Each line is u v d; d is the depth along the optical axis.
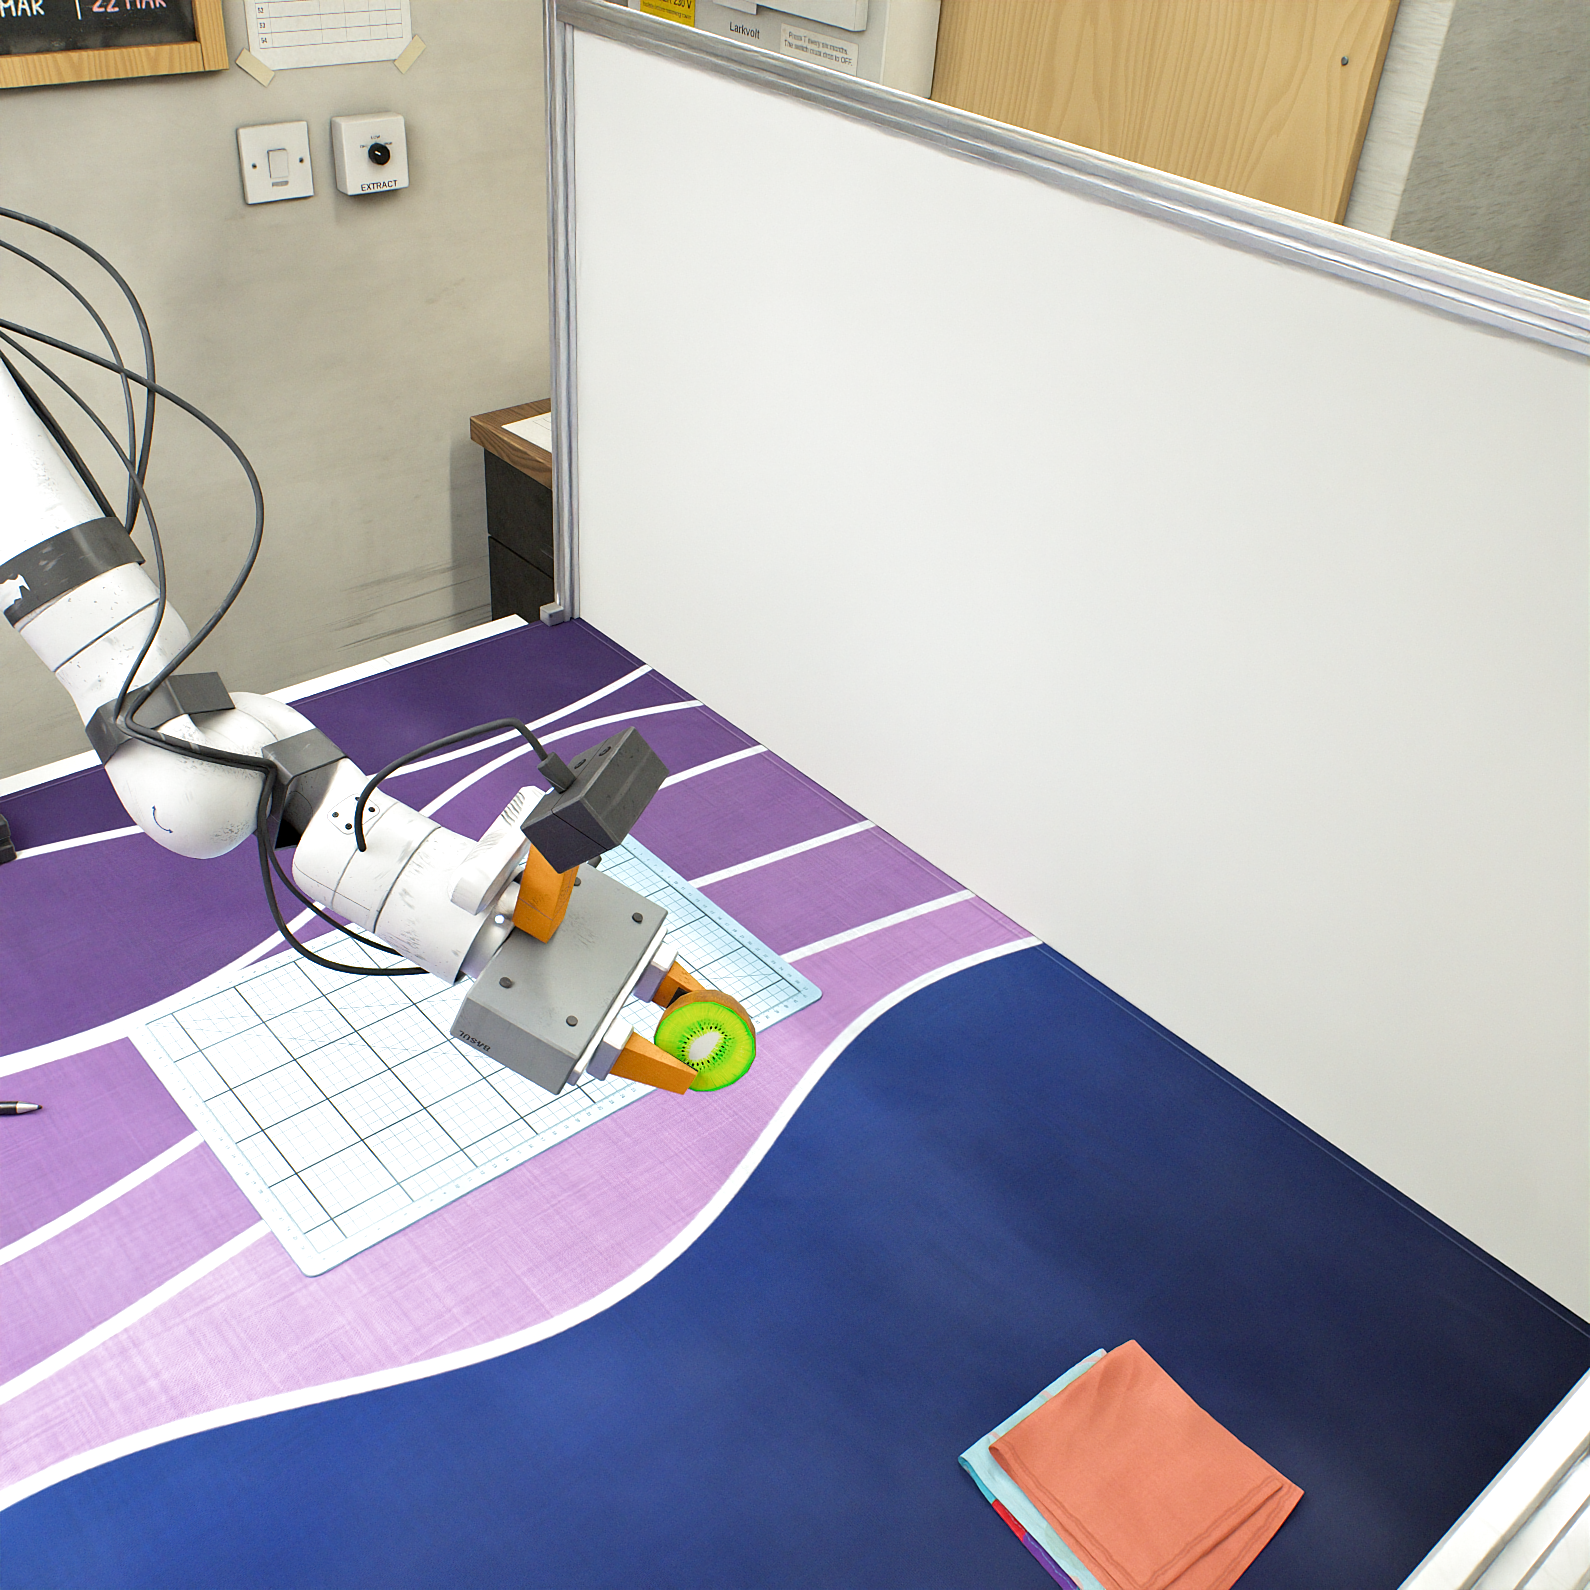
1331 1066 1.172
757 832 1.465
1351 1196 1.156
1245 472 1.054
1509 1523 0.273
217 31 1.794
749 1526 0.920
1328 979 1.146
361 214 2.032
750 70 1.252
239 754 0.842
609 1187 1.116
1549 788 0.968
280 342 2.041
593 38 1.409
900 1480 0.950
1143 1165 1.167
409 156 2.038
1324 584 1.038
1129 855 1.254
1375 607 1.015
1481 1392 1.028
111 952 1.276
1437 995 1.080
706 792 1.511
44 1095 1.149
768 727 1.565
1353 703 1.052
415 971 0.905
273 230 1.966
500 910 0.865
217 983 1.252
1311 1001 1.165
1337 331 0.971
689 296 1.430
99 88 1.760
